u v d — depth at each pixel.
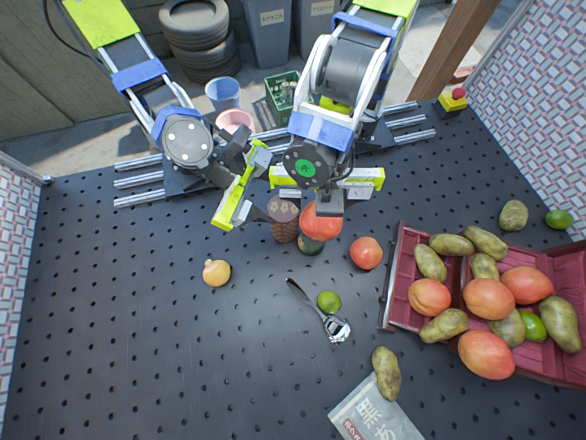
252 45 2.269
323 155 0.255
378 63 0.229
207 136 0.315
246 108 2.117
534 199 0.716
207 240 0.674
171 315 0.598
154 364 0.557
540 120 0.672
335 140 0.250
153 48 2.319
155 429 0.510
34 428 0.512
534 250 0.574
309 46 2.242
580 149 0.606
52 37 1.525
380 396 0.511
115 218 0.703
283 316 0.595
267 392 0.534
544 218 0.692
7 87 1.665
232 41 2.036
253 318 0.594
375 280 0.627
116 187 0.744
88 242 0.674
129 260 0.653
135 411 0.527
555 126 0.643
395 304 0.588
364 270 0.638
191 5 2.006
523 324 0.478
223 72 2.150
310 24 2.066
